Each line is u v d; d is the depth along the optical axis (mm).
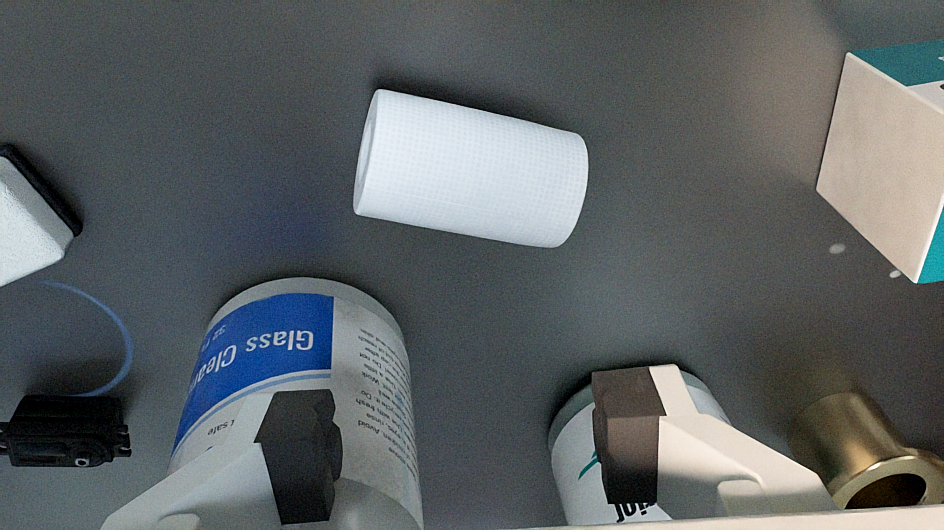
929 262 256
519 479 406
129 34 248
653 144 296
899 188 262
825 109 296
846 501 364
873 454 361
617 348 358
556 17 262
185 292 310
